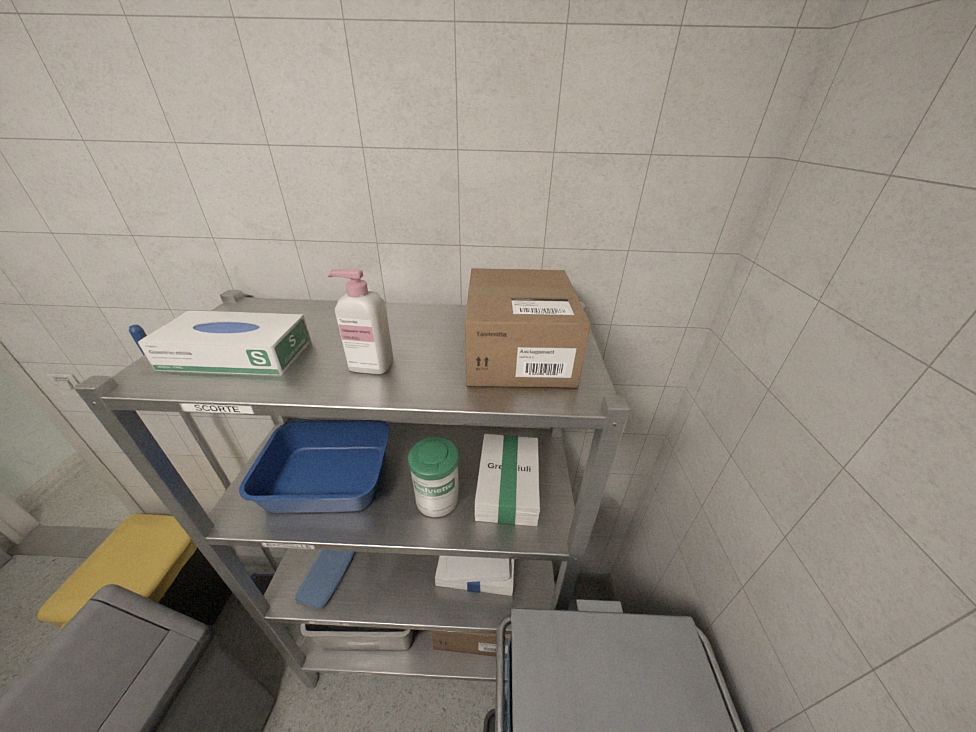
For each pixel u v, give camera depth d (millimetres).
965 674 428
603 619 795
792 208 708
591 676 713
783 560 698
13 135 777
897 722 497
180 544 1370
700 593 966
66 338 1064
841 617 580
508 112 722
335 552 1215
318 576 1149
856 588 558
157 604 972
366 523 873
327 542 833
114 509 2016
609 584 1677
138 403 607
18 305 1008
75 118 755
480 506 851
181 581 1382
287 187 814
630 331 983
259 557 1720
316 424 1028
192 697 987
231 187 818
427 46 671
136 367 674
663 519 1186
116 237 891
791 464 688
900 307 512
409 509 906
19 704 749
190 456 1337
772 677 715
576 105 712
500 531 863
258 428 1243
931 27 487
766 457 751
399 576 1170
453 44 668
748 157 749
